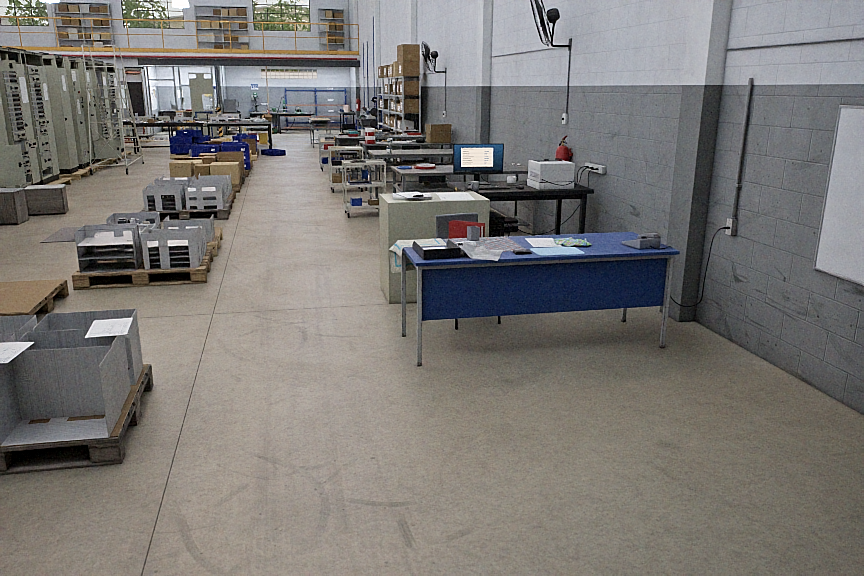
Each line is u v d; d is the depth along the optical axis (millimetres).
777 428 3954
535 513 3154
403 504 3218
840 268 4218
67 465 3506
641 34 6373
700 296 5678
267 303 6200
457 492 3315
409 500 3249
